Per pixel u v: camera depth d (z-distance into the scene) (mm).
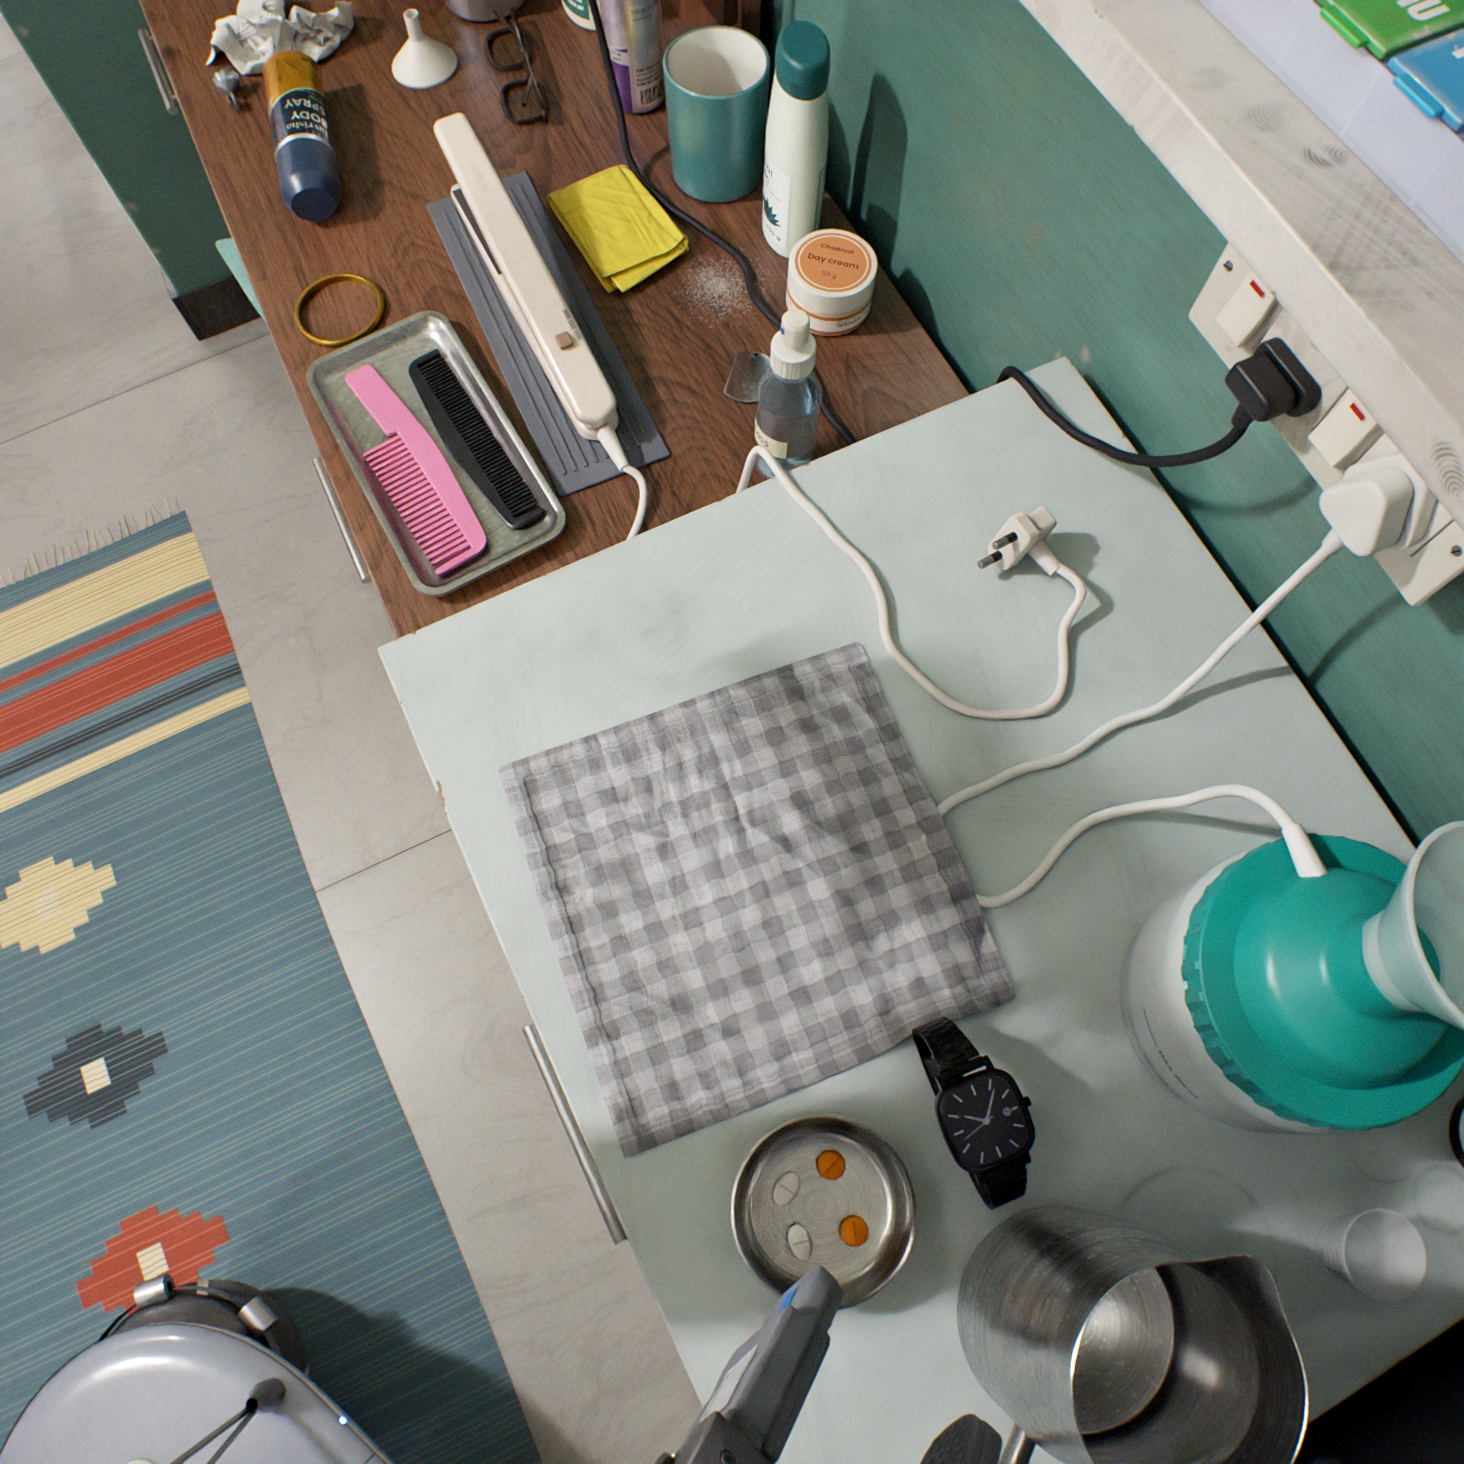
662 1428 1199
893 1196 490
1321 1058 402
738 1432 250
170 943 1379
